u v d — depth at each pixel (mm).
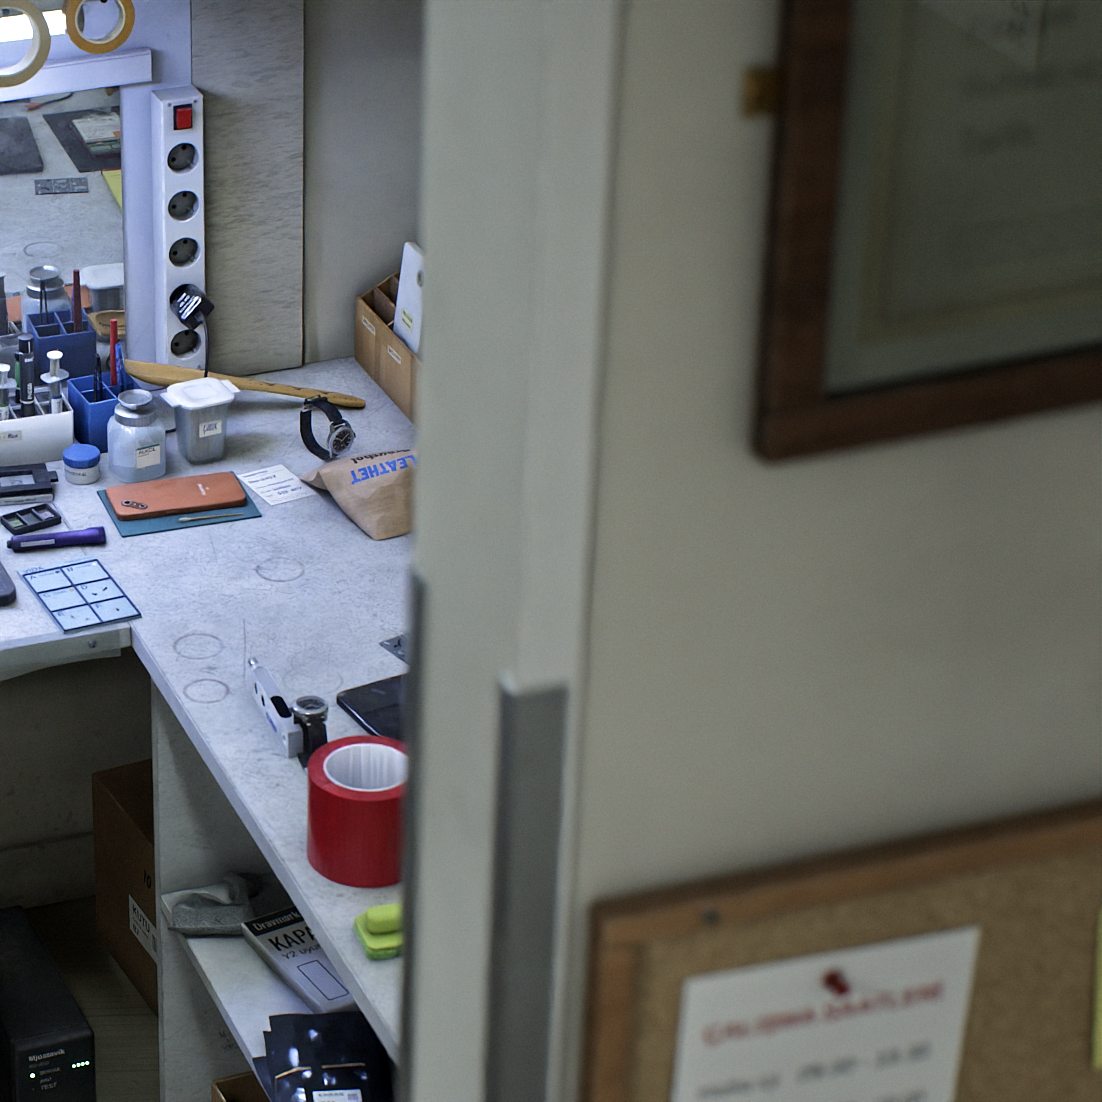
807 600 1221
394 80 3898
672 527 1187
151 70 3789
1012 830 1292
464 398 1201
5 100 3737
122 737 4245
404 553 3617
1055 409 1192
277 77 3839
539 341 1128
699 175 1118
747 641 1222
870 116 1120
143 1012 4116
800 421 1161
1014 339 1184
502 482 1179
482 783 1253
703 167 1117
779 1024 1307
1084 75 1137
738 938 1280
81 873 4321
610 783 1237
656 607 1202
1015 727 1281
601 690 1214
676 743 1236
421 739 1311
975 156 1140
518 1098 1295
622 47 1086
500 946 1261
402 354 3887
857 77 1111
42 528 3696
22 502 3748
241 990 3495
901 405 1171
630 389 1152
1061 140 1147
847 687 1247
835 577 1220
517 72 1101
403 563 3597
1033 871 1308
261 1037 3422
